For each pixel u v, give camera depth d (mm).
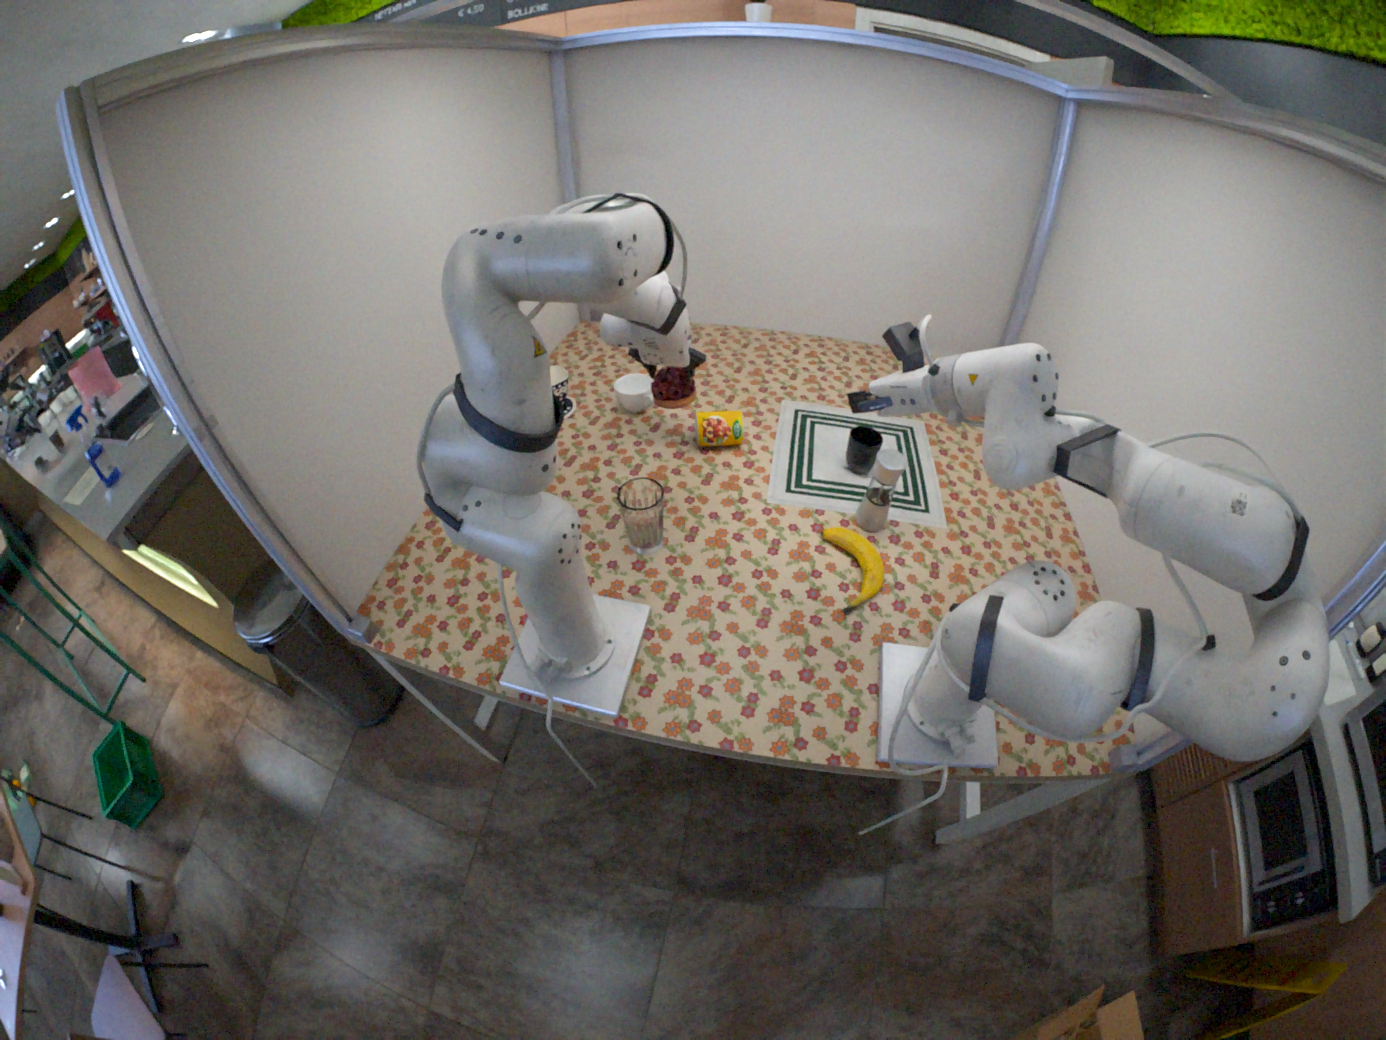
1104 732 582
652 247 440
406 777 1293
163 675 1399
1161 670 276
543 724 1457
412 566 868
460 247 367
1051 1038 521
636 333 720
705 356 938
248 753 1249
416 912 990
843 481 1010
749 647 751
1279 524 181
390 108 574
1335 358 212
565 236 359
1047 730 336
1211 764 783
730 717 671
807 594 817
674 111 1069
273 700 1421
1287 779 496
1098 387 833
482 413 413
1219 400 460
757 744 641
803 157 1099
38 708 1007
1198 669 245
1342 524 217
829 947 959
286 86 365
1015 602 407
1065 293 956
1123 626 319
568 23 1548
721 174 1185
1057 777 557
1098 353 827
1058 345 1011
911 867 1095
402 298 781
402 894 1022
